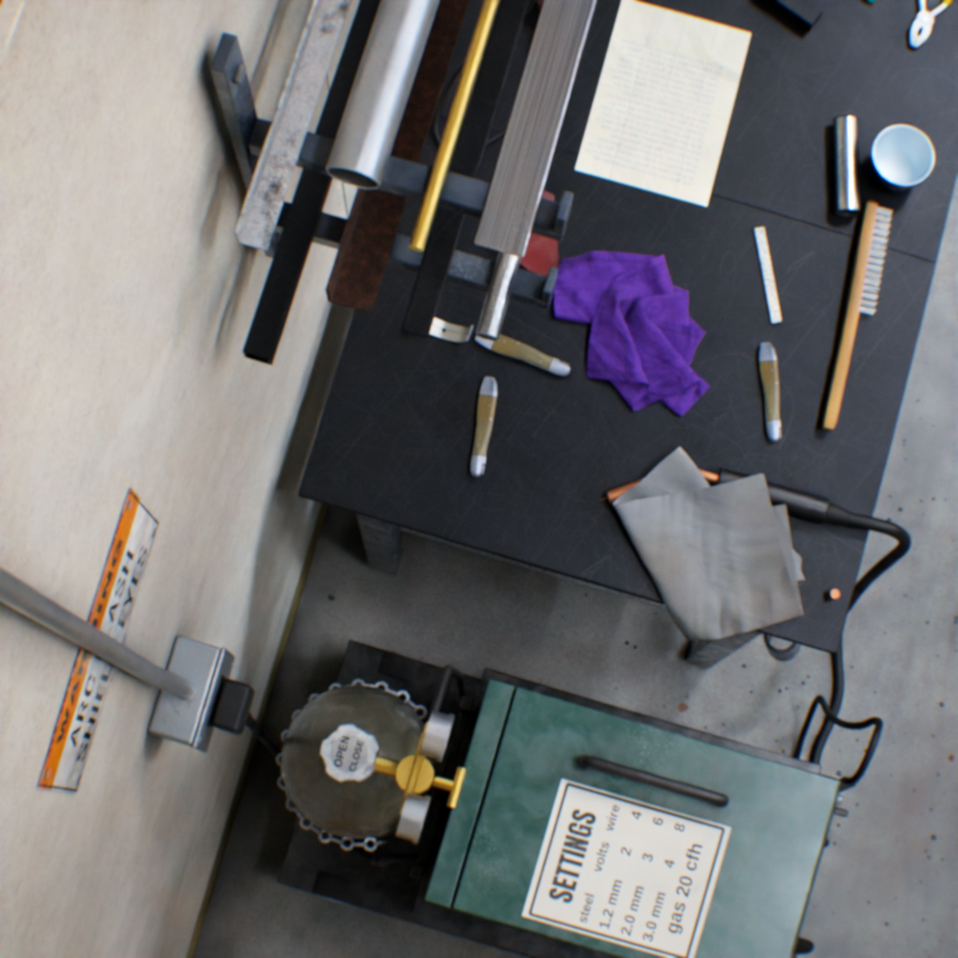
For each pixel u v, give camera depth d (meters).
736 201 2.626
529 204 1.662
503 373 2.586
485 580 3.412
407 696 2.621
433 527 2.555
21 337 1.253
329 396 2.579
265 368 2.285
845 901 3.336
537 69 1.680
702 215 2.621
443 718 2.260
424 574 3.412
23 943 1.802
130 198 1.428
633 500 2.538
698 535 2.551
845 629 3.406
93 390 1.488
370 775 2.360
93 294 1.404
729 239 2.617
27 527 1.407
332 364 2.892
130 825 2.242
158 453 1.807
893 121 2.644
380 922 3.323
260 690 3.169
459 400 2.580
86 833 1.977
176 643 2.188
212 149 1.655
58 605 1.486
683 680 3.390
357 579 3.410
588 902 2.390
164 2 1.354
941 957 3.323
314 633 3.395
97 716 1.856
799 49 2.658
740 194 2.626
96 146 1.295
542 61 1.681
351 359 2.587
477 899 2.390
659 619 3.405
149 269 1.556
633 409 2.573
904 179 2.624
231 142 1.724
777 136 2.639
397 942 3.319
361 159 1.626
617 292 2.576
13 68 1.076
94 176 1.313
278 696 3.378
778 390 2.574
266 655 3.115
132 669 1.871
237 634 2.703
